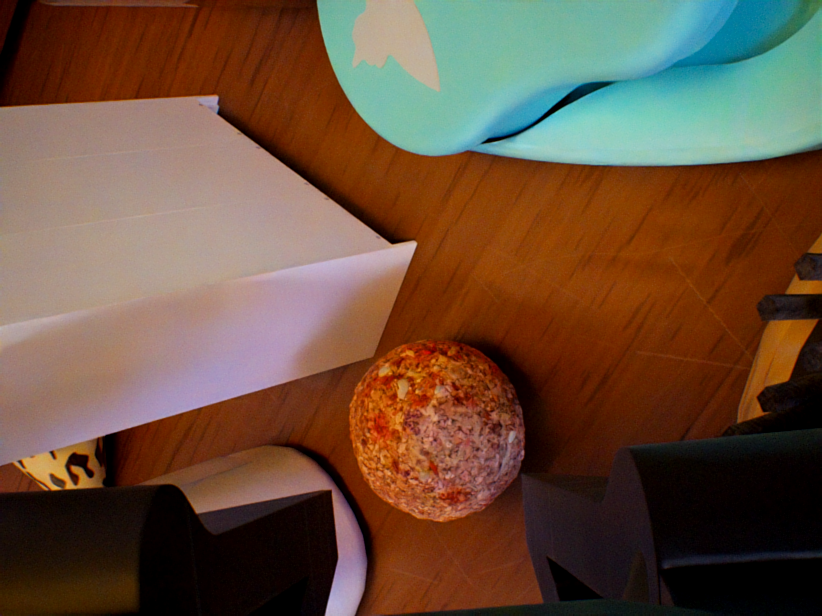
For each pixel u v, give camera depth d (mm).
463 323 248
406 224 253
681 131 190
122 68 299
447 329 251
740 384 213
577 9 172
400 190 252
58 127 241
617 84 198
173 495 117
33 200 215
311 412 279
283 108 269
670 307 219
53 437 205
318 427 279
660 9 161
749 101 184
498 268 241
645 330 223
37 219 211
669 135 191
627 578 117
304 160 267
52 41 314
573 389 235
